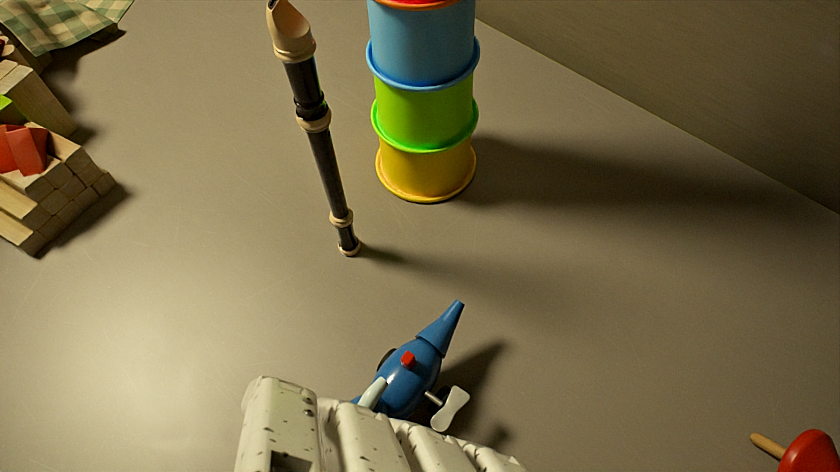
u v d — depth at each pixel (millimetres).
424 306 454
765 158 532
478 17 704
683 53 527
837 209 511
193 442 399
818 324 431
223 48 663
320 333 444
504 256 479
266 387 121
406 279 469
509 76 613
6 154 474
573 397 406
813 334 427
